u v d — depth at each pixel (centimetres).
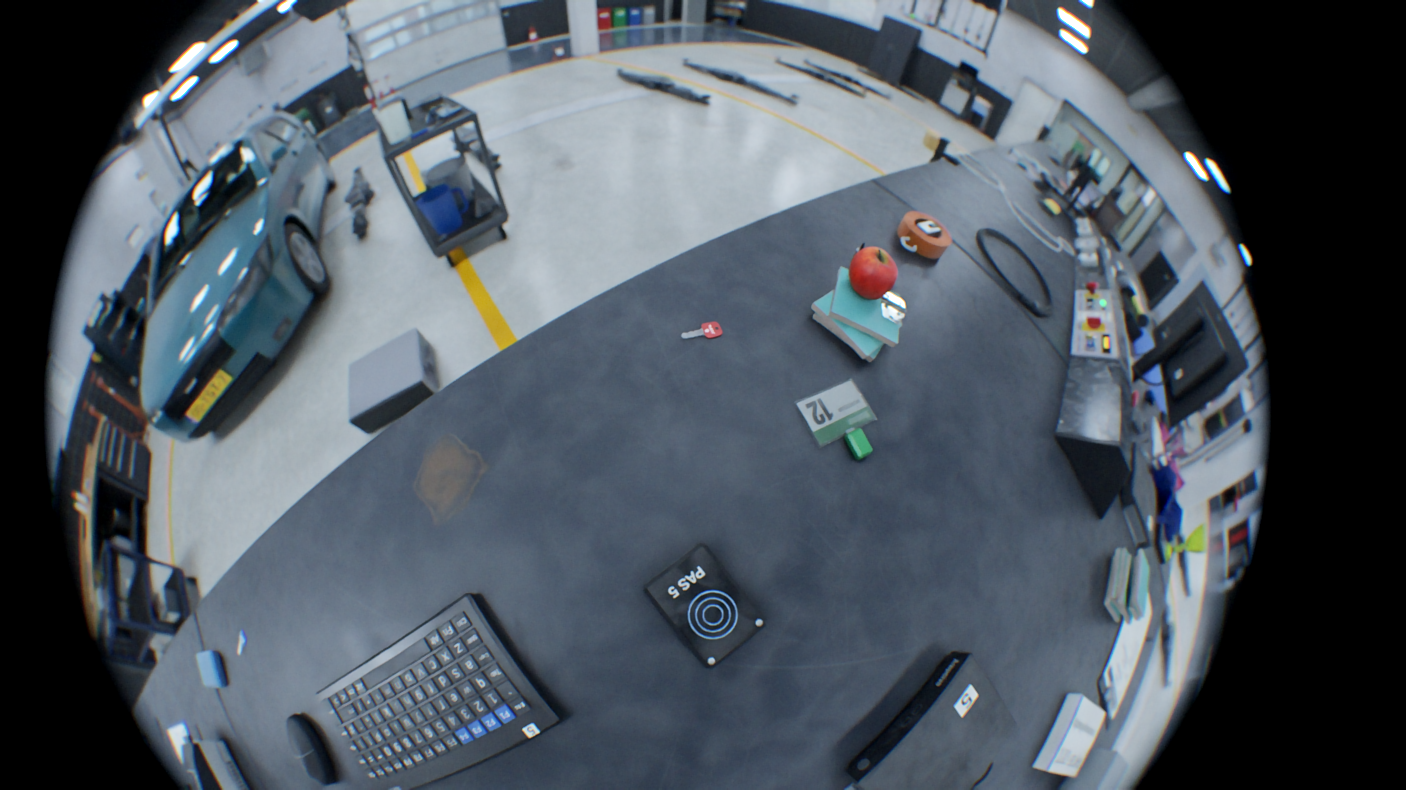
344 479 33.6
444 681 23.7
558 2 574.1
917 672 25.1
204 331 86.2
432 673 23.9
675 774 22.1
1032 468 34.5
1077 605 24.2
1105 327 39.2
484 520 32.6
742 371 40.3
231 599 23.4
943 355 42.4
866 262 37.4
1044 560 28.5
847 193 59.7
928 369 41.2
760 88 341.9
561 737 23.6
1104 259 54.5
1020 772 13.6
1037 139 366.5
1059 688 18.8
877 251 37.5
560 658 27.2
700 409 38.2
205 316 86.2
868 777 17.7
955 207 63.9
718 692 26.0
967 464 35.2
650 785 21.5
